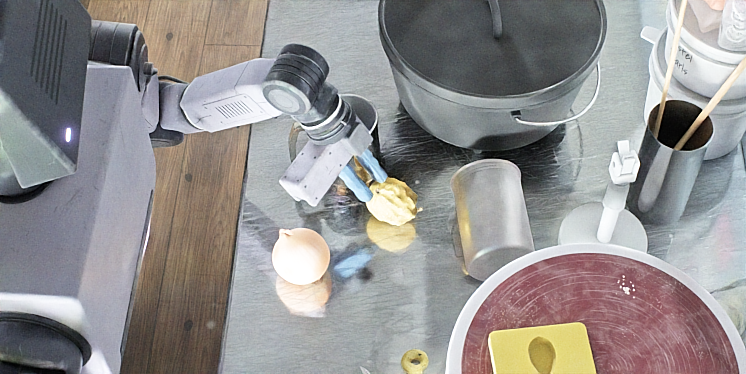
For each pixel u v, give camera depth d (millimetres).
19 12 925
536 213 1617
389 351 1488
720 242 1586
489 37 1567
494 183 1528
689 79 1550
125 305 1193
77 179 1093
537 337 1294
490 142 1599
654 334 1307
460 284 1548
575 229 1572
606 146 1689
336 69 1781
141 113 1234
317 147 1466
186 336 2542
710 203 1626
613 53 1800
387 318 1518
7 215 1068
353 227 1605
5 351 1025
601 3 1592
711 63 1487
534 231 1599
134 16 3138
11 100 877
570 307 1329
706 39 1480
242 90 1443
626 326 1314
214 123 1544
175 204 2757
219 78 1502
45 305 1023
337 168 1473
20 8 928
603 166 1666
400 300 1534
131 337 2540
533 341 1292
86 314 1047
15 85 889
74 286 1022
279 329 1508
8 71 883
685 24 1496
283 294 1540
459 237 1594
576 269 1360
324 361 1480
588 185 1646
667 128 1557
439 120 1583
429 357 1483
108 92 1159
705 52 1487
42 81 935
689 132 1521
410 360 1471
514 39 1565
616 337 1305
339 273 1560
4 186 1062
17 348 1027
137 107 1215
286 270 1503
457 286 1546
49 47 963
